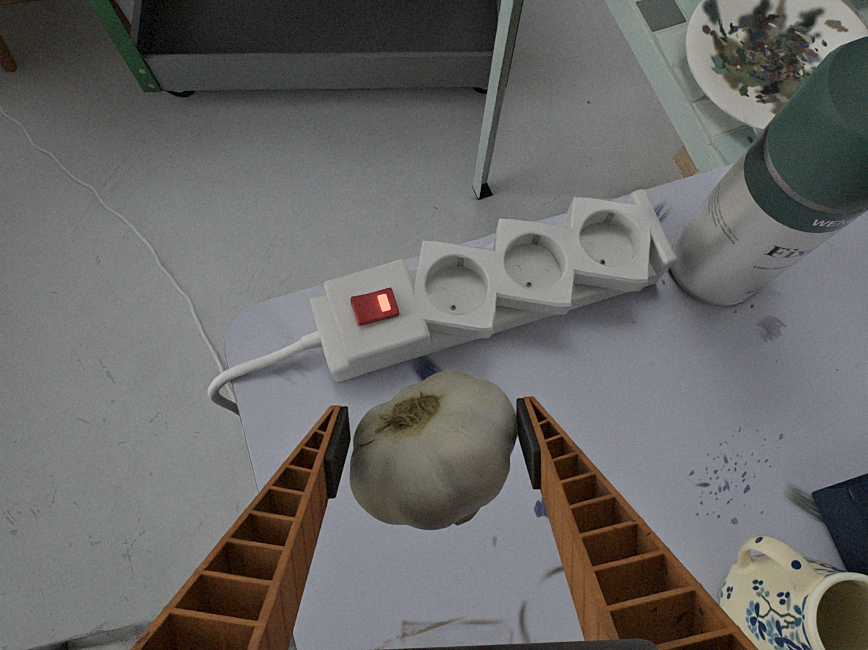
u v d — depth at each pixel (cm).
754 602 35.7
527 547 40.8
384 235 128.2
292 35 132.9
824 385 44.4
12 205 128.1
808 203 32.7
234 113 135.7
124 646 48.7
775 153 32.7
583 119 137.5
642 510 41.6
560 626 39.4
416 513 16.4
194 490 112.7
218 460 114.3
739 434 43.3
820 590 31.9
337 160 133.0
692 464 42.6
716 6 57.0
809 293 46.4
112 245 126.1
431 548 40.6
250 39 132.4
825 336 45.5
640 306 45.8
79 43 139.9
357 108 136.9
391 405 18.9
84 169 130.9
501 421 17.6
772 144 32.9
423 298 41.0
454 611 39.5
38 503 111.4
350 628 39.1
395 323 40.4
